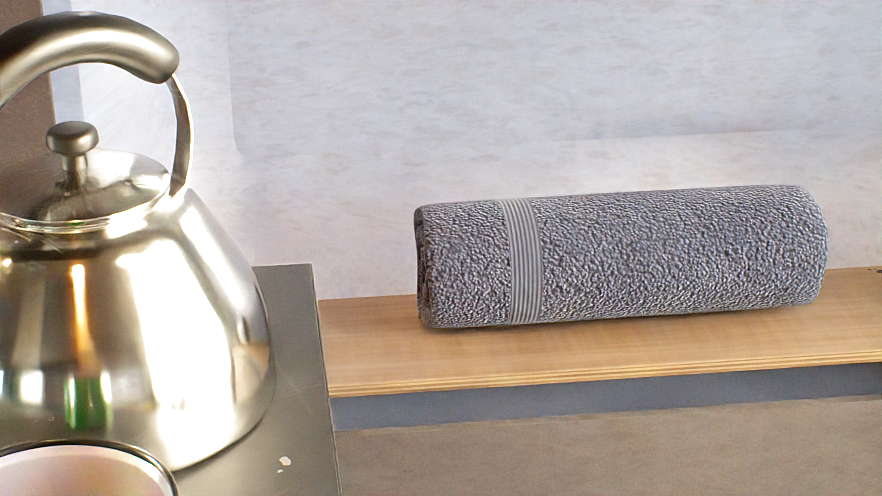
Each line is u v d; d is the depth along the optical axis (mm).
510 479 1022
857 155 1200
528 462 1017
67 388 709
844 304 1065
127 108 1093
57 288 711
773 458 1037
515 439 1008
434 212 1006
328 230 1167
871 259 1179
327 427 773
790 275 1006
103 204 727
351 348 1021
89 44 721
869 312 1055
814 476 1047
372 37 1119
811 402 1023
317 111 1141
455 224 994
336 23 1111
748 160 1192
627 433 1015
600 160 1180
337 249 1164
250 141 1146
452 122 1156
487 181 1176
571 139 1173
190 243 742
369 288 1147
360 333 1038
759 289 1010
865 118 1190
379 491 1016
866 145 1198
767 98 1174
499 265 985
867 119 1191
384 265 1161
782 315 1053
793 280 1009
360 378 987
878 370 1157
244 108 1134
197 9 1092
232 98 1129
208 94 1123
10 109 872
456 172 1172
